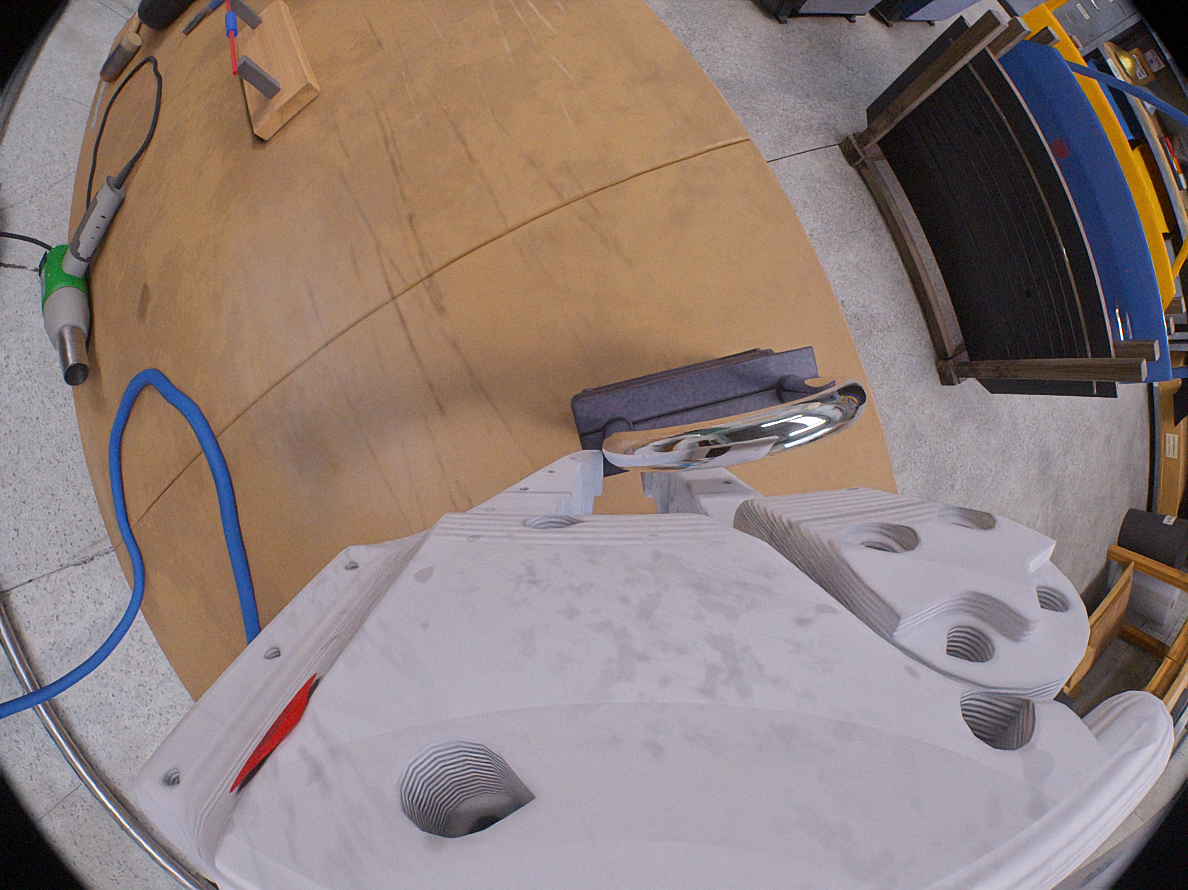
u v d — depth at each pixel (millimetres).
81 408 231
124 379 220
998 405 1014
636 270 194
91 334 218
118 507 225
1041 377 607
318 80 182
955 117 554
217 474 208
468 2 172
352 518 218
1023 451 1025
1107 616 831
